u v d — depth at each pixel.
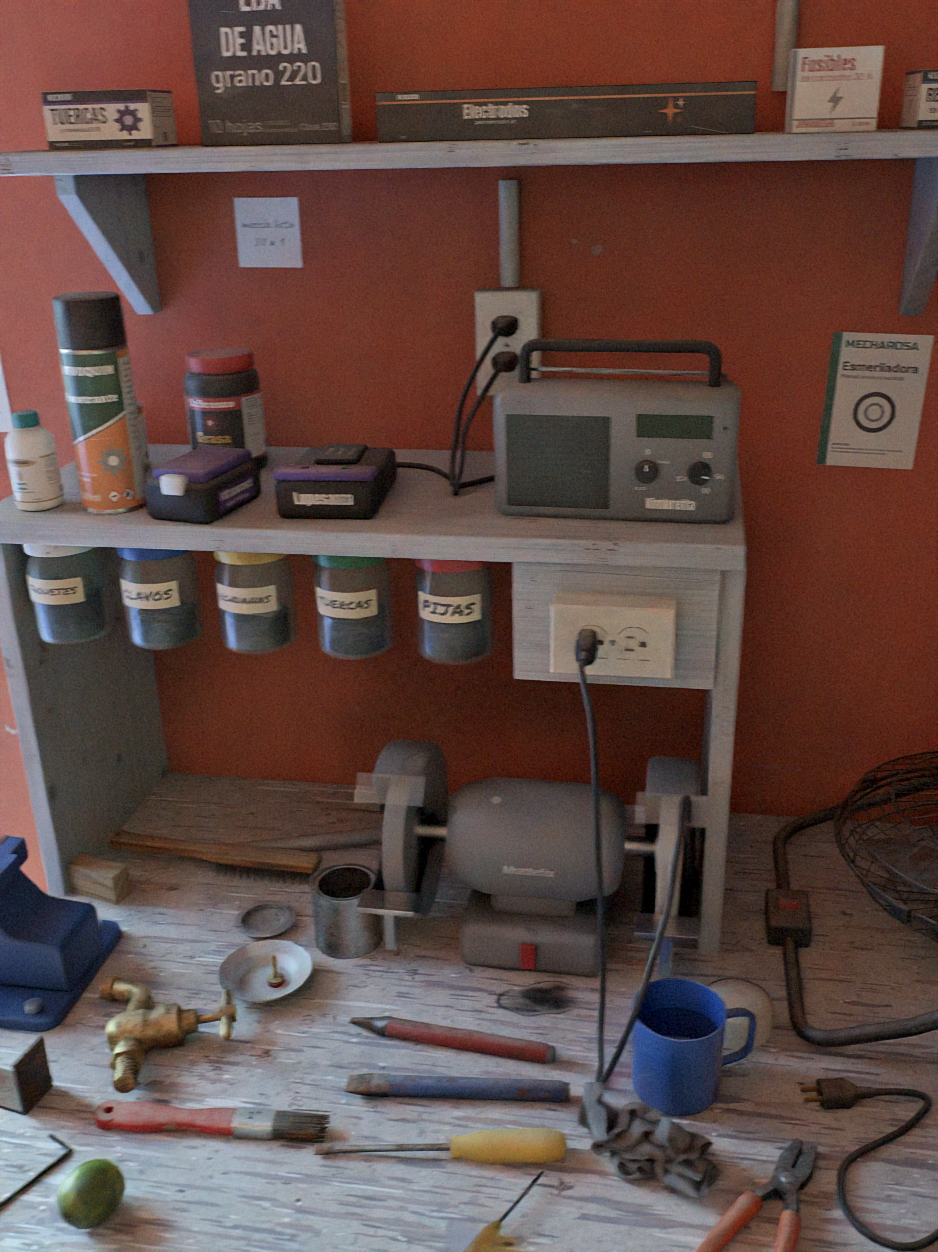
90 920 1.273
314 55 1.160
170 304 1.427
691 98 1.116
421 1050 1.167
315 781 1.655
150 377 1.468
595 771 1.057
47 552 1.228
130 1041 1.145
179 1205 1.006
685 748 1.535
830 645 1.447
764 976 1.256
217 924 1.360
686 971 1.266
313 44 1.156
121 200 1.317
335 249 1.368
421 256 1.354
